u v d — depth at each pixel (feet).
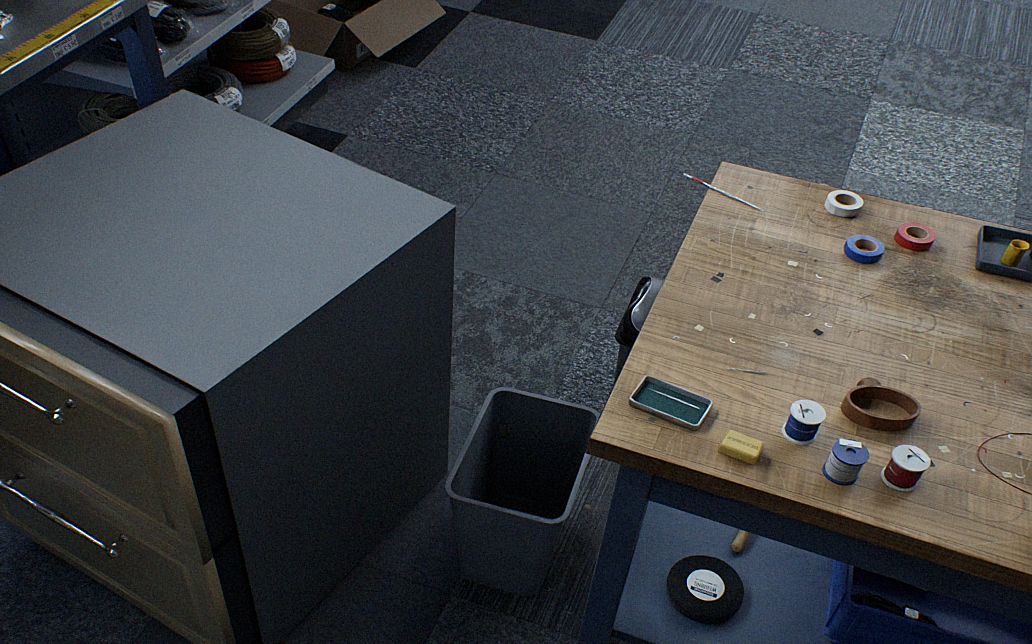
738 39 13.210
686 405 4.691
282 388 5.180
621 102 11.930
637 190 10.676
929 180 11.131
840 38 13.377
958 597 4.676
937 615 6.477
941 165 11.356
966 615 6.494
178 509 5.077
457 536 6.702
